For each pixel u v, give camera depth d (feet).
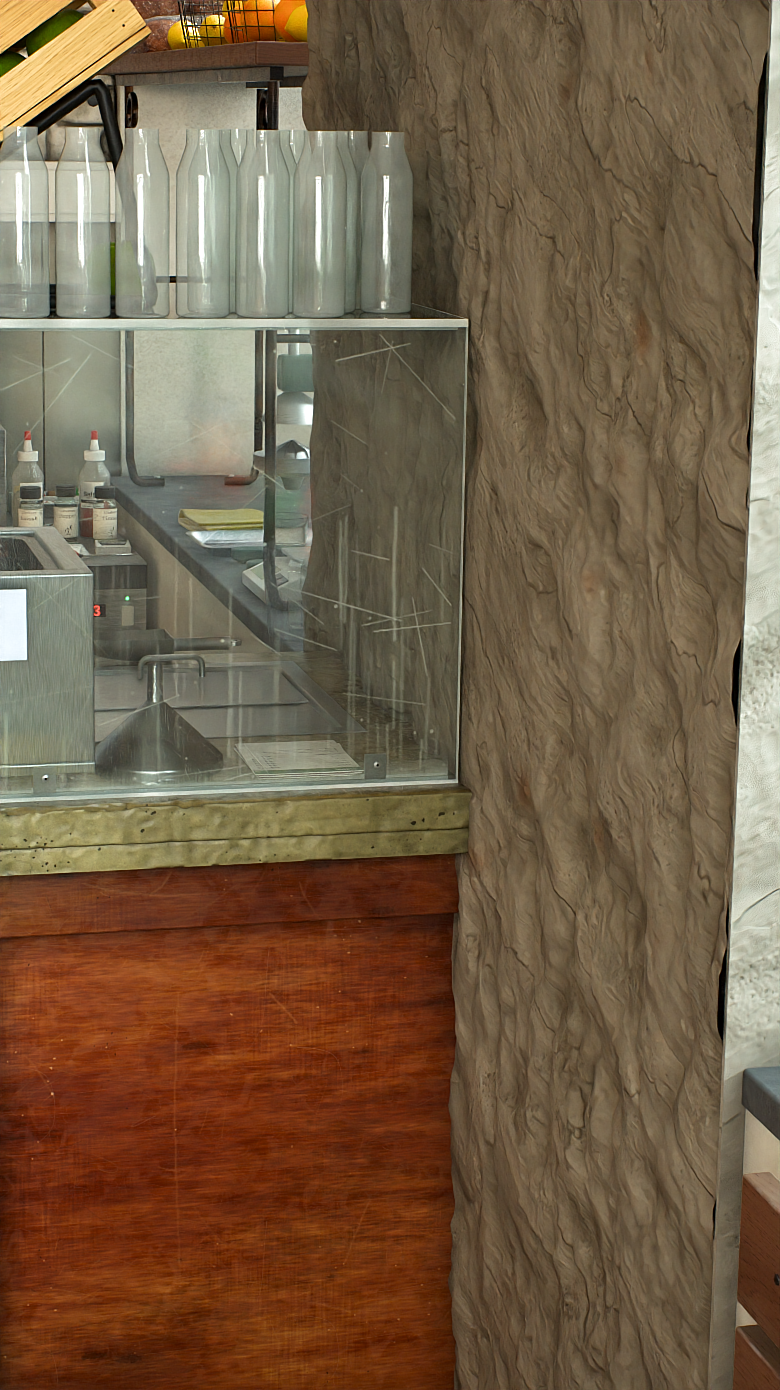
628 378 7.872
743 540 7.051
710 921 7.365
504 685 9.126
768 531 6.976
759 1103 7.168
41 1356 9.863
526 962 9.036
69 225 18.362
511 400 8.996
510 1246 9.352
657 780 7.736
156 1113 9.778
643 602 7.889
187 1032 9.743
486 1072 9.541
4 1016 9.565
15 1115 9.650
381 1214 10.075
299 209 18.659
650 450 7.664
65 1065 9.657
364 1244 10.084
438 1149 10.077
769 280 6.837
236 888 9.617
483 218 9.231
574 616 8.339
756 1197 6.707
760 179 7.241
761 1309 6.699
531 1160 9.065
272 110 13.214
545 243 8.536
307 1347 10.114
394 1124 10.013
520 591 8.891
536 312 8.616
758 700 7.067
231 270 18.631
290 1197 9.973
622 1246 8.106
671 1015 7.637
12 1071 9.614
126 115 17.675
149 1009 9.690
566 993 8.678
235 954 9.727
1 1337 9.811
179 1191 9.862
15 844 9.224
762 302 6.845
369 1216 10.065
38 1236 9.765
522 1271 9.237
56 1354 9.876
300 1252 10.028
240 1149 9.886
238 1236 9.954
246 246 18.622
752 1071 7.256
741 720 7.067
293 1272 10.037
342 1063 9.913
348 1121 9.966
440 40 9.653
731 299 7.091
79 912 9.495
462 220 9.602
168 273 18.531
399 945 9.873
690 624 7.474
